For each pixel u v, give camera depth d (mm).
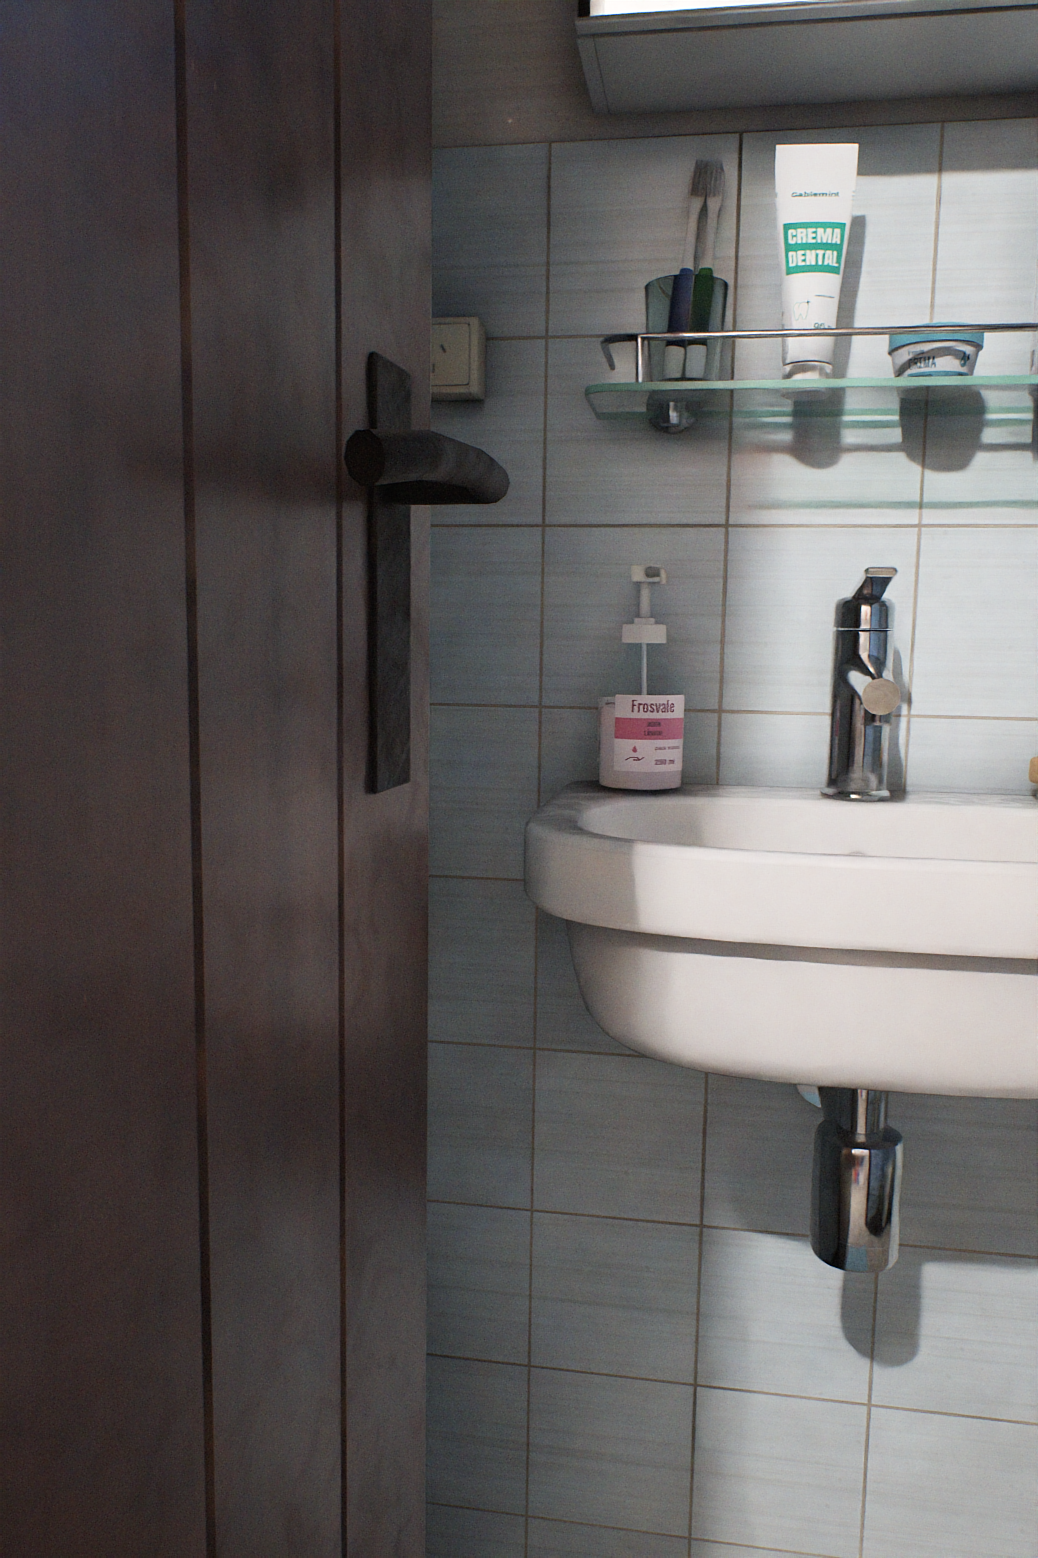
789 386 810
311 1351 461
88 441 296
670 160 917
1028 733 927
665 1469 1055
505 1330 1063
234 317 365
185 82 332
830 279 840
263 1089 409
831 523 931
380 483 374
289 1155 432
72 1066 302
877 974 657
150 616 327
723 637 955
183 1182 359
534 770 994
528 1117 1034
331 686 449
